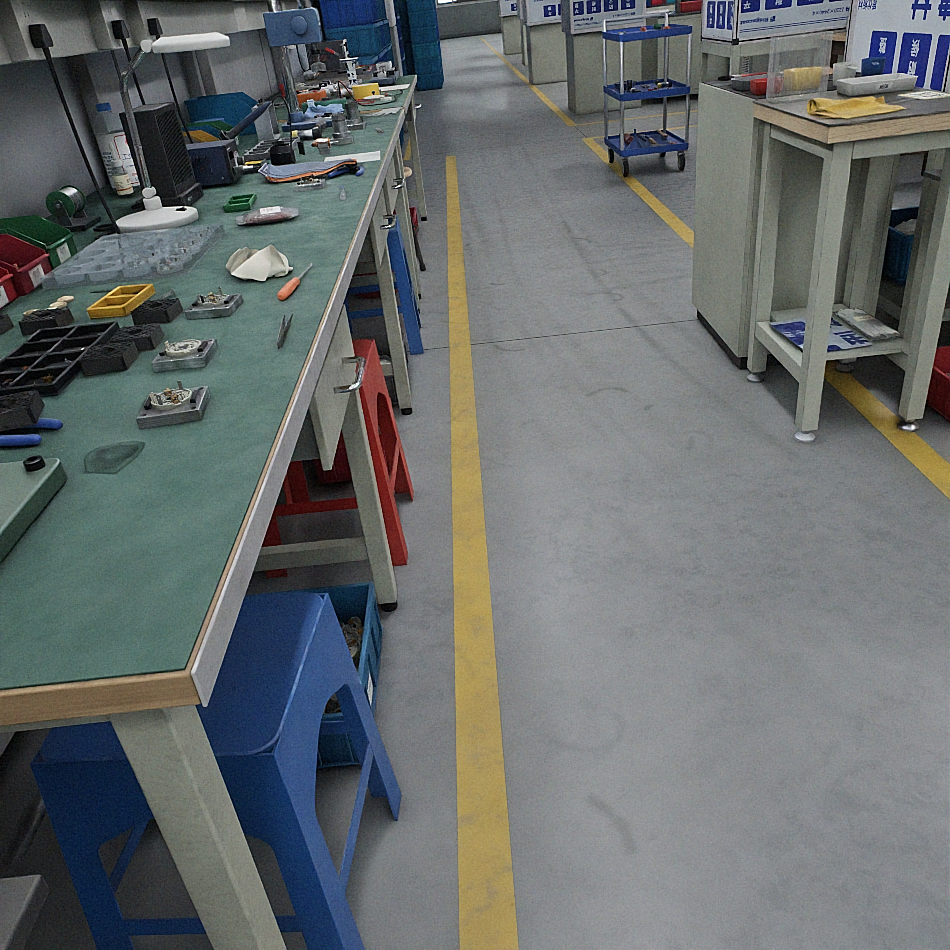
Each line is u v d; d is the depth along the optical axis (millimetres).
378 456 1763
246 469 708
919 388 2122
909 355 2115
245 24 3054
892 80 2044
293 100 2835
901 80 2044
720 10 4472
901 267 2626
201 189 1868
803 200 2355
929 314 2021
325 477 2236
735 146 2408
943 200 1898
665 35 4981
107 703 501
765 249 2328
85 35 1675
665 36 4985
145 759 568
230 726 897
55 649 522
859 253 2345
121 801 904
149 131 1681
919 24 2270
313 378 922
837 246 1927
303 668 972
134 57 1512
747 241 2407
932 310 2017
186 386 888
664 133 5615
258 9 3252
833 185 1857
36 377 941
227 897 649
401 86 3932
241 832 664
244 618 1057
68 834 932
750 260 2436
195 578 574
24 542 639
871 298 2511
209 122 2632
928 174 2133
